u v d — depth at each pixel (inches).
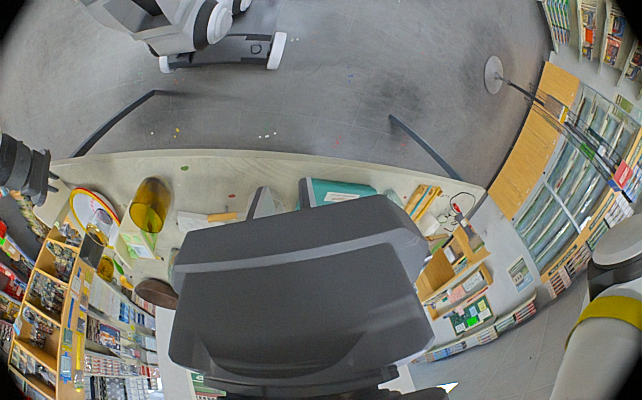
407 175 17.34
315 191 14.47
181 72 26.27
